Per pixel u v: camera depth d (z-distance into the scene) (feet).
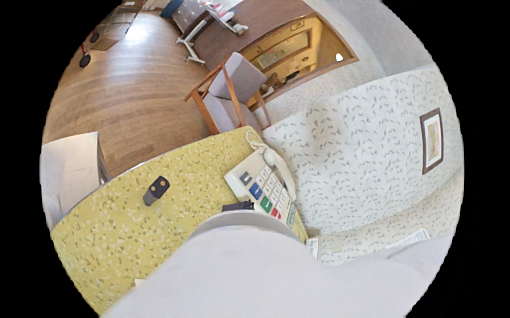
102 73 0.992
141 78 2.257
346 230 1.793
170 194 0.531
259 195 0.874
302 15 2.404
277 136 1.669
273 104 5.401
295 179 1.833
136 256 0.286
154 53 2.617
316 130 1.421
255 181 0.933
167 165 0.561
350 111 1.129
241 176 0.831
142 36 1.889
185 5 2.225
